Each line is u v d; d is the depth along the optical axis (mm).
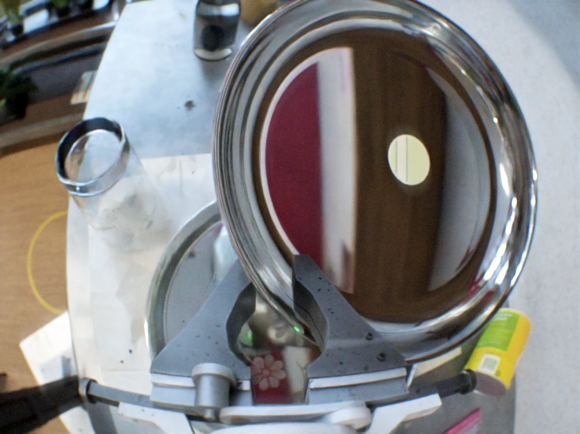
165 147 308
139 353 229
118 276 248
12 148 1008
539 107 279
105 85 316
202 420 93
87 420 437
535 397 270
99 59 1096
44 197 1006
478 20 335
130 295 246
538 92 273
